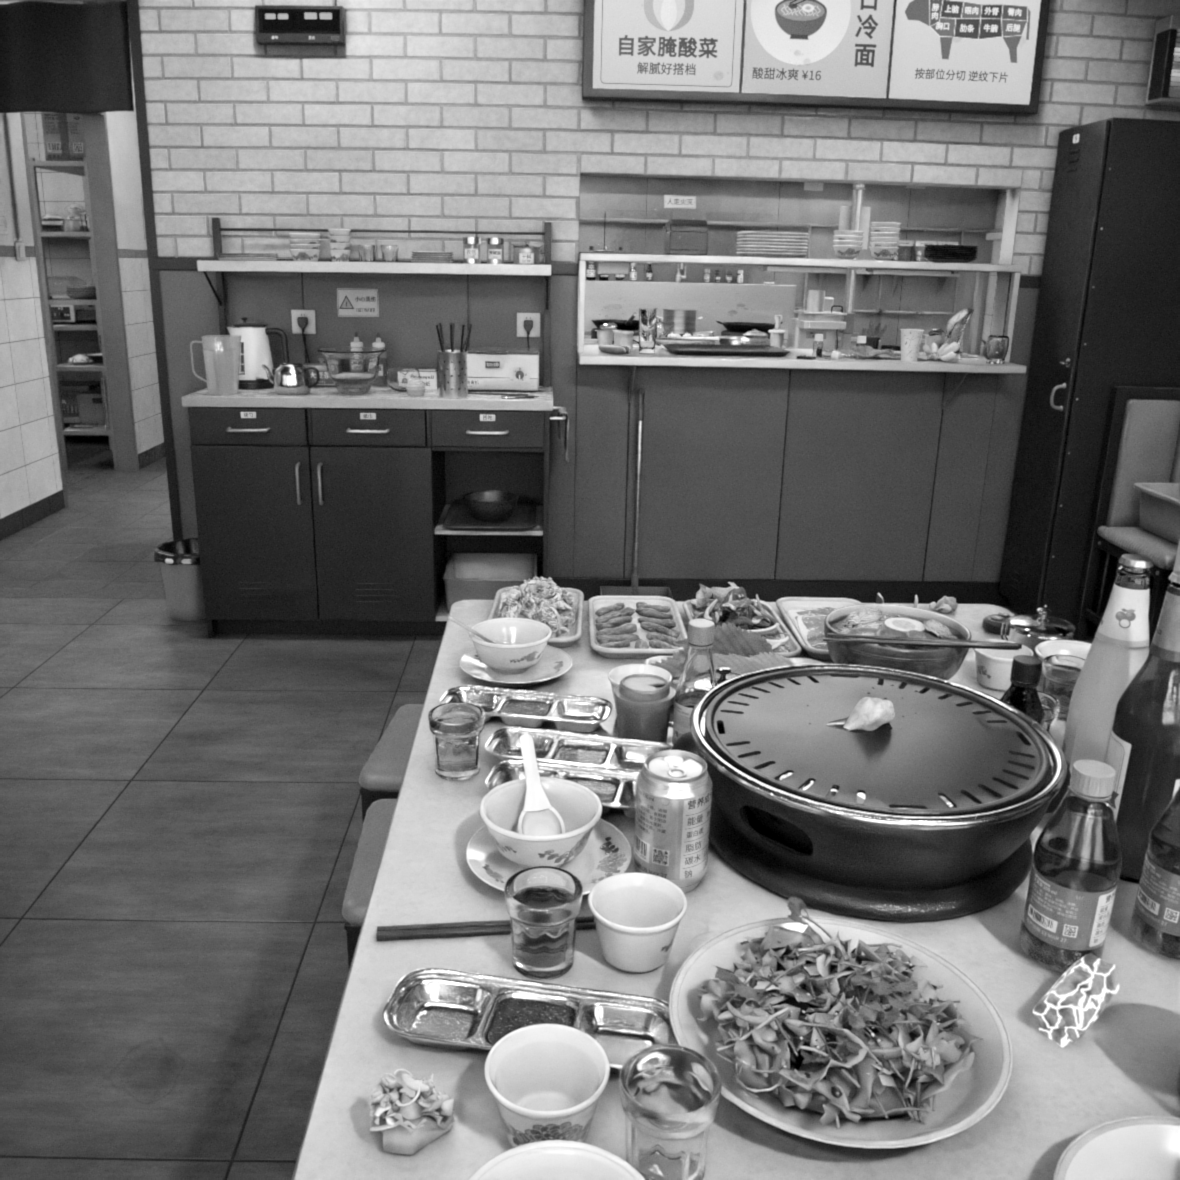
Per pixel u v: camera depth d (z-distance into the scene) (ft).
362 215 12.067
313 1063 5.636
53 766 8.880
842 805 2.801
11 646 11.610
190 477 12.907
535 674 4.542
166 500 18.838
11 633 12.013
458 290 12.343
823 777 2.962
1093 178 11.185
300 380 11.324
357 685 10.758
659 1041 2.396
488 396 11.544
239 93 11.623
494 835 3.010
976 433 13.040
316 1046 5.763
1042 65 11.568
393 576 11.793
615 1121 2.186
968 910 2.889
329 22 11.314
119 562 14.930
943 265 12.102
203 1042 5.763
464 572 13.103
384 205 12.034
